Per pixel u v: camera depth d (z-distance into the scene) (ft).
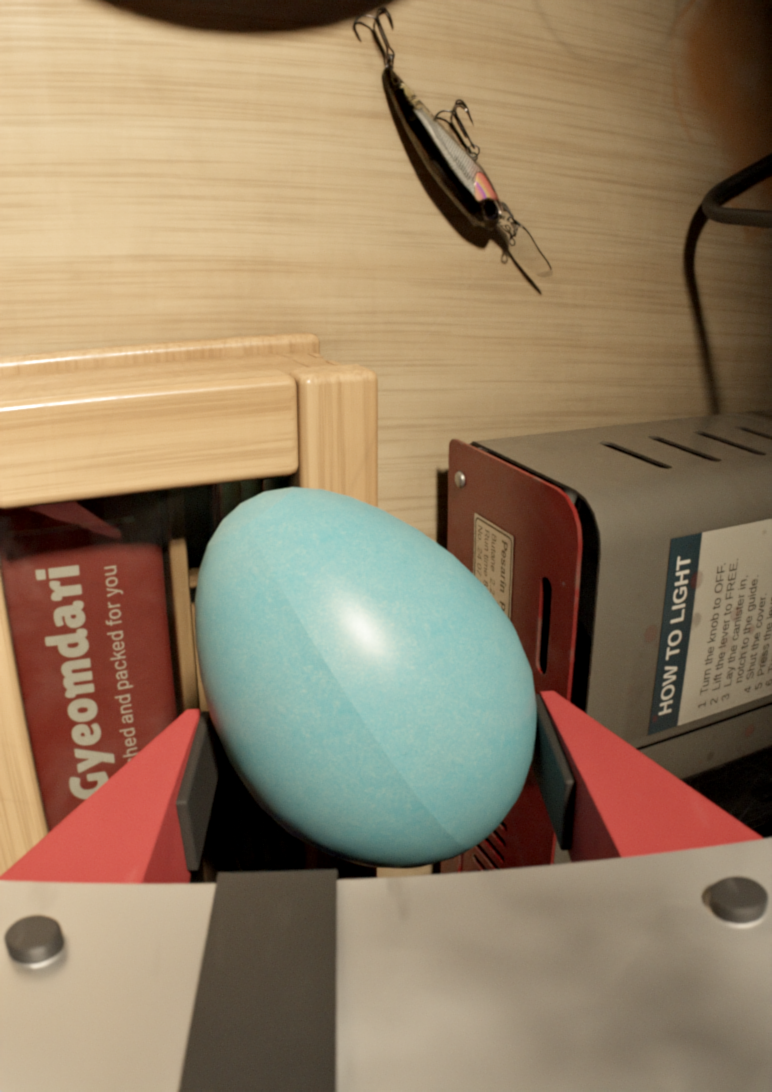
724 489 0.822
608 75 0.959
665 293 1.078
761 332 1.158
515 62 0.913
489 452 0.965
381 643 0.479
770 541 0.847
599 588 0.777
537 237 0.988
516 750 0.516
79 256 0.810
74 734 0.807
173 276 0.851
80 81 0.758
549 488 0.800
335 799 0.484
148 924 0.283
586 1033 0.231
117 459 0.669
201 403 0.681
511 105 0.927
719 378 1.152
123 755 0.831
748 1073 0.209
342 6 0.826
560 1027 0.234
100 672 0.797
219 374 0.713
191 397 0.677
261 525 0.512
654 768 0.472
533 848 0.915
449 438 1.022
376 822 0.488
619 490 0.792
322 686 0.475
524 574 0.863
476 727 0.491
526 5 0.896
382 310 0.945
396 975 0.259
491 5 0.882
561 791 0.492
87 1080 0.217
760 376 1.180
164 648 0.825
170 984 0.256
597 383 1.077
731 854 0.303
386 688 0.475
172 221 0.834
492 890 0.296
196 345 0.857
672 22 0.968
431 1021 0.240
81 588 0.764
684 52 0.986
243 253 0.870
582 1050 0.225
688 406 1.144
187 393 0.676
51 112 0.758
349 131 0.871
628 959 0.258
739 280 1.118
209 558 0.527
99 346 0.844
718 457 0.887
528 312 1.012
